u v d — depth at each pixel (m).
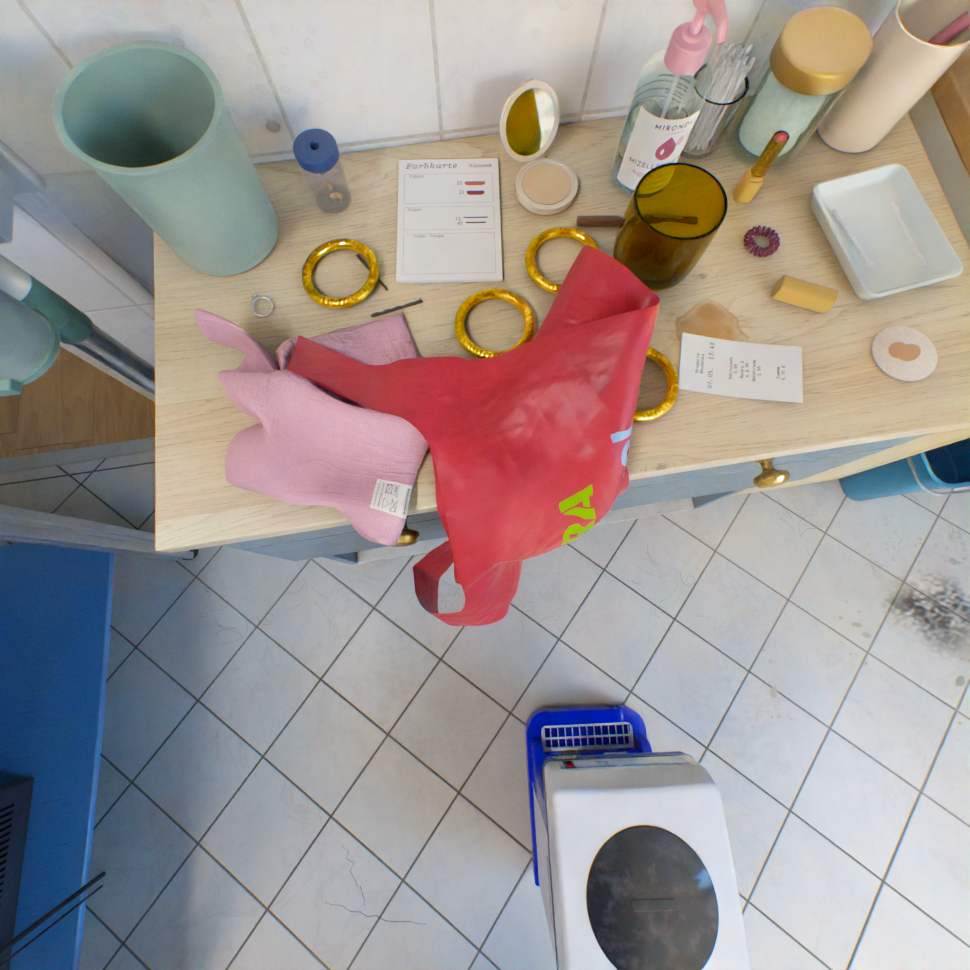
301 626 1.162
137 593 1.182
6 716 0.903
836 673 1.136
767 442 0.432
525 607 1.173
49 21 0.381
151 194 0.372
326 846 1.053
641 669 1.138
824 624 1.164
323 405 0.391
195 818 1.067
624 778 0.742
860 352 0.453
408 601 1.176
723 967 0.669
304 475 0.395
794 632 1.158
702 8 0.357
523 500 0.416
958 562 1.198
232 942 1.015
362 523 0.400
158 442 0.433
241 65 0.423
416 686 1.130
